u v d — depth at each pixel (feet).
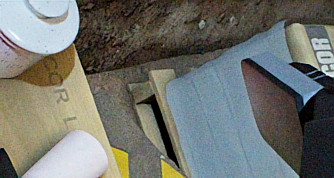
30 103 2.195
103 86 6.017
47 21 1.965
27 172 2.009
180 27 6.598
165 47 6.607
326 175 0.266
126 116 5.222
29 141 2.150
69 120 2.301
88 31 5.482
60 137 2.252
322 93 0.385
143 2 5.849
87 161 2.091
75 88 2.364
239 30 7.607
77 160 2.066
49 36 1.964
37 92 2.229
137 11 5.897
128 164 4.652
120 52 6.051
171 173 4.948
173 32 6.548
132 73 6.351
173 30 6.528
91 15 5.401
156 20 6.220
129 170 4.643
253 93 0.502
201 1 6.609
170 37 6.559
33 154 2.148
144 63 6.517
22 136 2.134
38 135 2.184
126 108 6.160
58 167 2.023
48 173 1.998
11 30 1.874
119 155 4.608
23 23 1.899
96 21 5.486
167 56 6.782
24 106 2.173
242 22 7.563
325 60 5.253
